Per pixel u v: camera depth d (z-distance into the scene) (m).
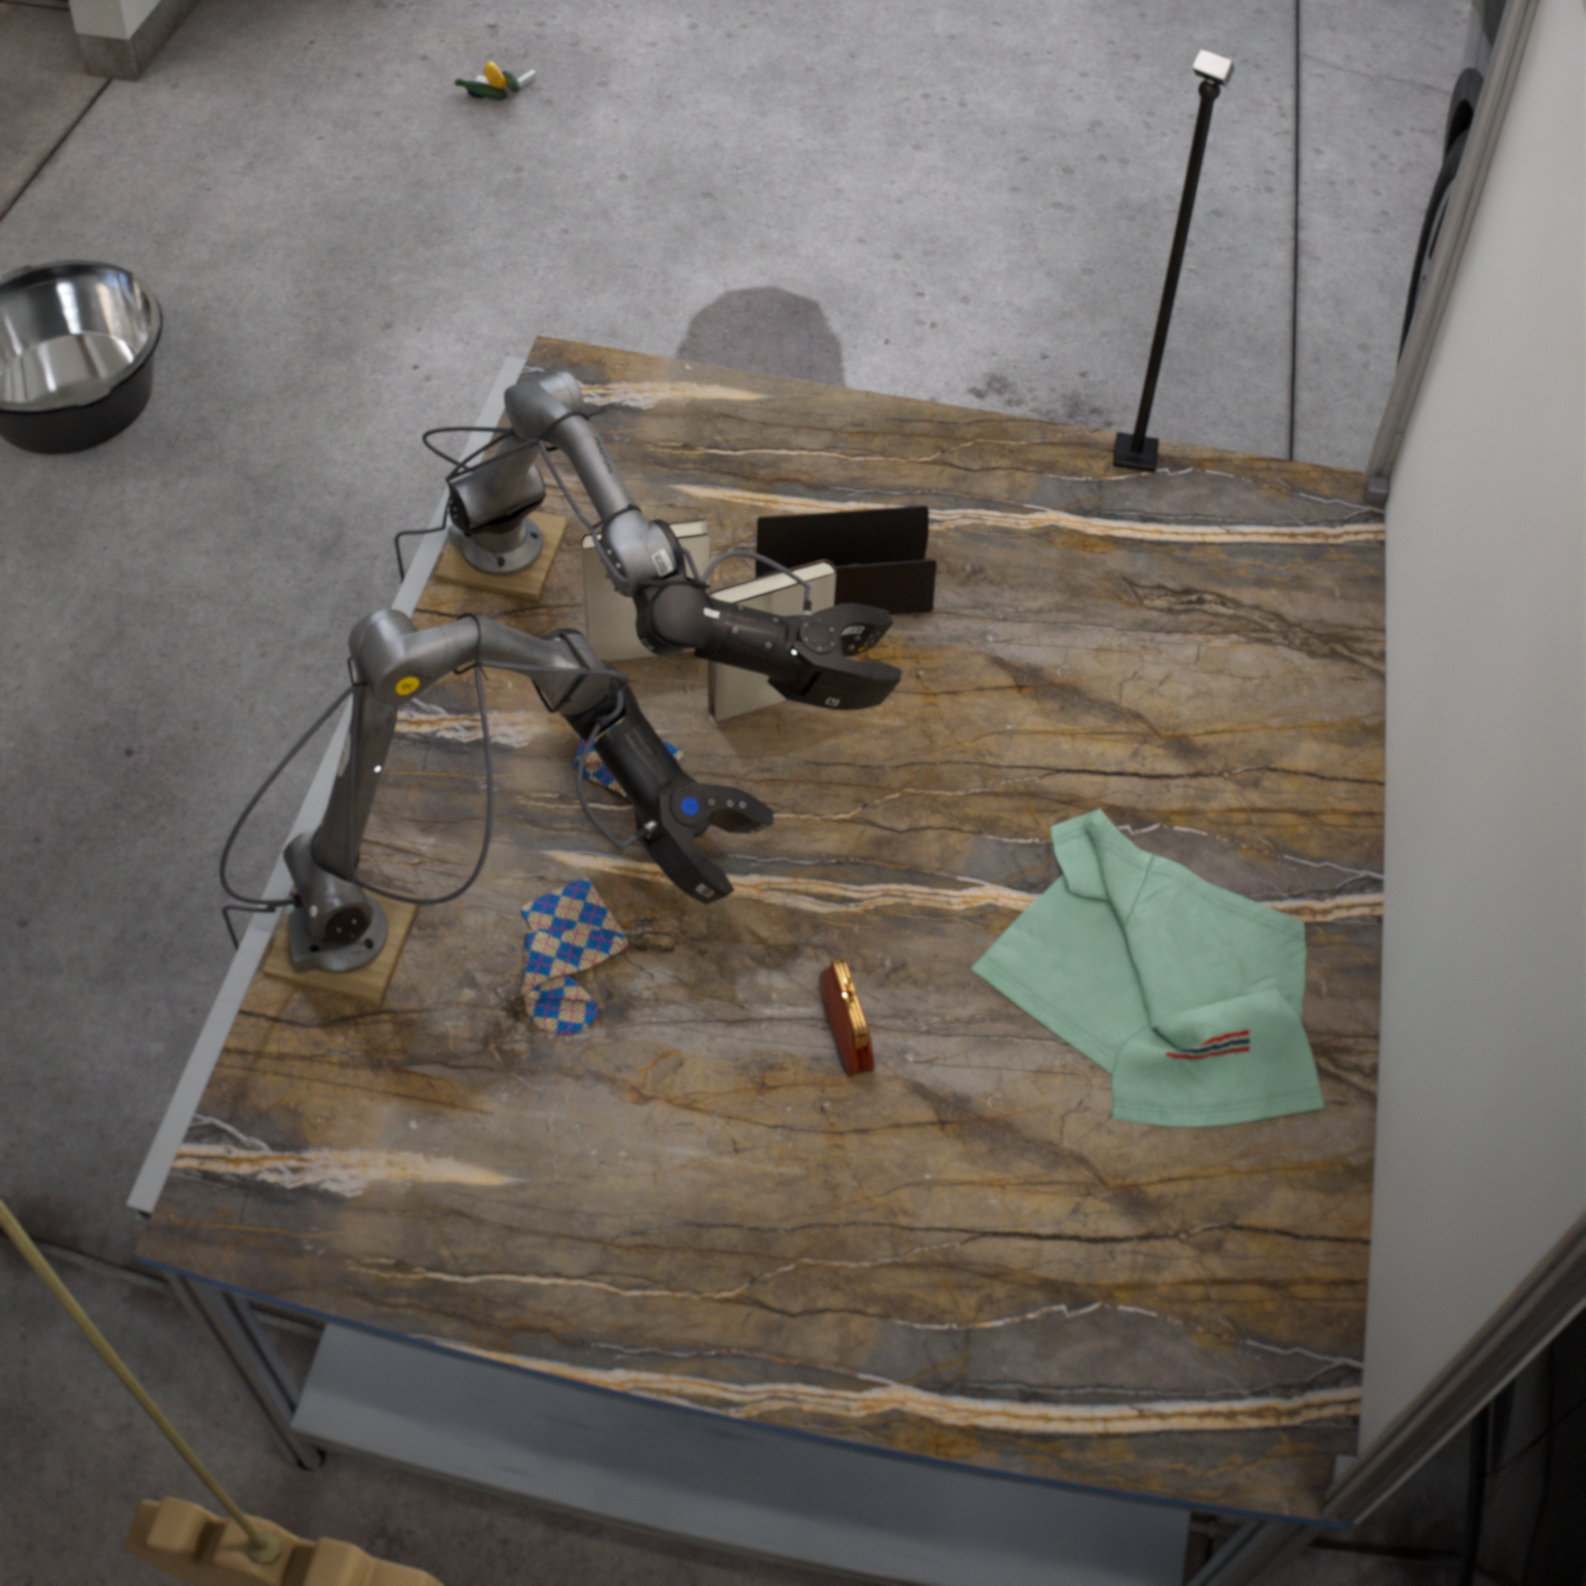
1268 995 2.043
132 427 3.850
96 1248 2.580
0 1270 2.541
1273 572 2.528
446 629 1.852
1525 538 1.823
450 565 2.505
